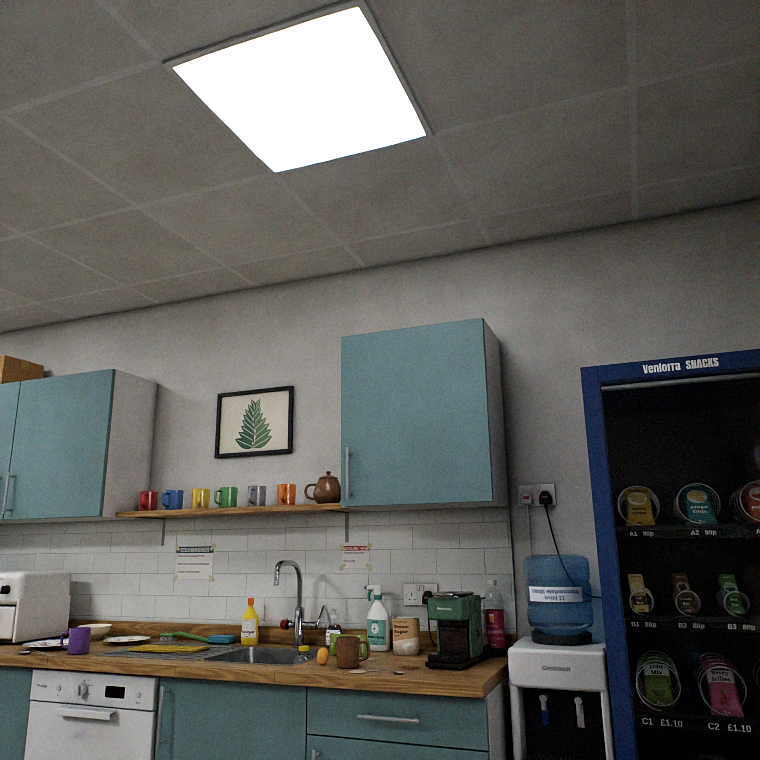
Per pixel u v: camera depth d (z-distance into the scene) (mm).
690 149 2218
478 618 2339
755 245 2511
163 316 3521
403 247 2910
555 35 1717
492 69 1836
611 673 1768
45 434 3204
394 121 2034
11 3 1597
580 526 2511
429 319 2942
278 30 1674
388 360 2615
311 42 1714
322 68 1807
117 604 3196
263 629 2871
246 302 3339
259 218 2642
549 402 2662
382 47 1735
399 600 2693
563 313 2725
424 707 2012
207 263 3047
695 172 2355
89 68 1814
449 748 1962
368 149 2174
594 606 2429
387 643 2582
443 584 2642
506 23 1676
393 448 2522
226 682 2271
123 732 2358
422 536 2719
